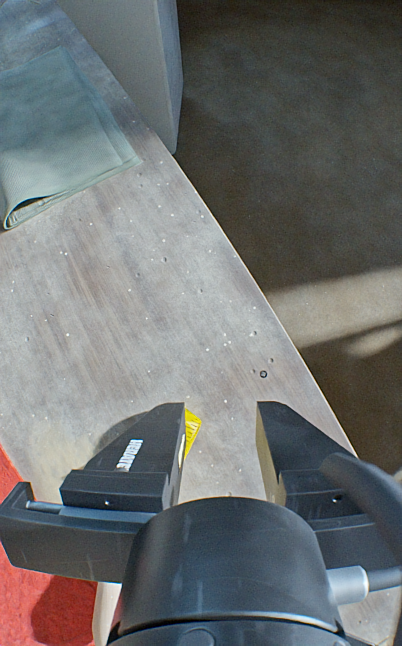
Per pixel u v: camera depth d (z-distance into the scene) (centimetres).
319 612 5.5
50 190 31.2
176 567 6.5
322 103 129.6
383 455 102.8
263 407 17.4
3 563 25.5
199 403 28.4
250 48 137.4
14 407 28.8
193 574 6.2
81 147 32.7
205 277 30.4
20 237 31.9
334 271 115.1
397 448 103.0
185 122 128.7
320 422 27.8
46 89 34.8
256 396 28.4
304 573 6.5
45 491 27.3
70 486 10.3
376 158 123.7
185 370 29.0
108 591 22.9
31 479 27.5
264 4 145.5
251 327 29.5
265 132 126.8
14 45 38.3
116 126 33.6
